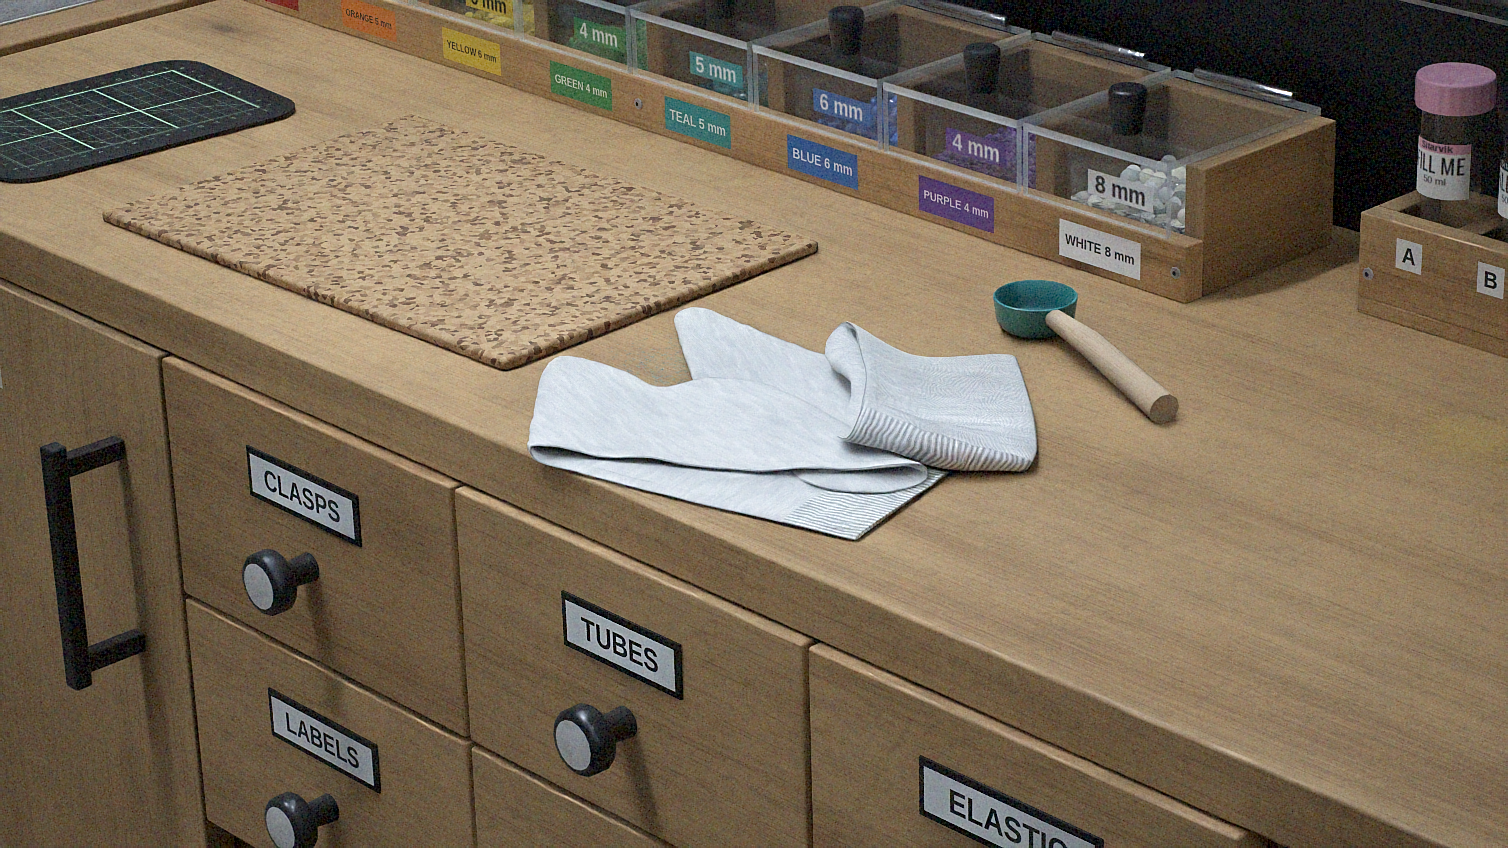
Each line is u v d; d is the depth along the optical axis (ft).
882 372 5.092
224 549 5.635
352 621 5.422
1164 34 5.896
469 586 5.165
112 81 6.573
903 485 4.824
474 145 6.151
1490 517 4.714
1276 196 5.520
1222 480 4.845
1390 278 5.323
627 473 4.902
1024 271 5.584
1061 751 4.363
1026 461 4.866
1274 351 5.257
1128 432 5.002
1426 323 5.298
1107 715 4.282
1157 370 5.204
